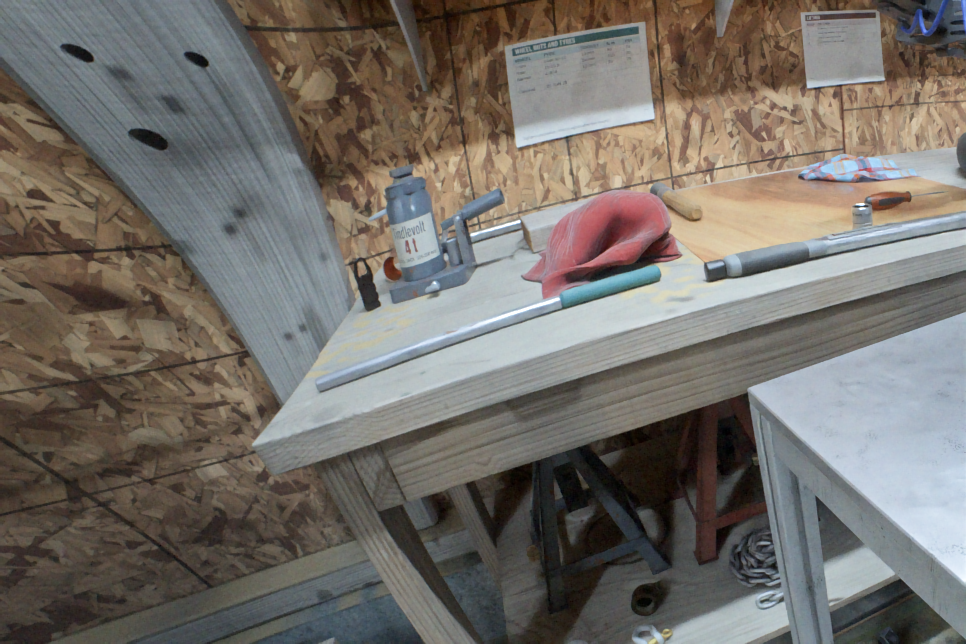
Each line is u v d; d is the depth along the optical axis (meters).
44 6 0.595
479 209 0.752
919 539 0.388
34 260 0.687
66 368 0.735
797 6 1.180
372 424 0.458
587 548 1.051
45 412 0.743
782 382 0.578
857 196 1.013
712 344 0.661
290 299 0.803
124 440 0.791
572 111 1.030
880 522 0.420
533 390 0.544
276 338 0.809
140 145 0.658
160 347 0.770
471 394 0.509
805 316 0.710
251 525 0.922
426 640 0.580
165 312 0.759
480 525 1.015
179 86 0.653
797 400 0.548
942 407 0.528
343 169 0.825
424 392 0.481
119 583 0.857
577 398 0.598
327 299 0.840
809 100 1.285
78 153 0.670
